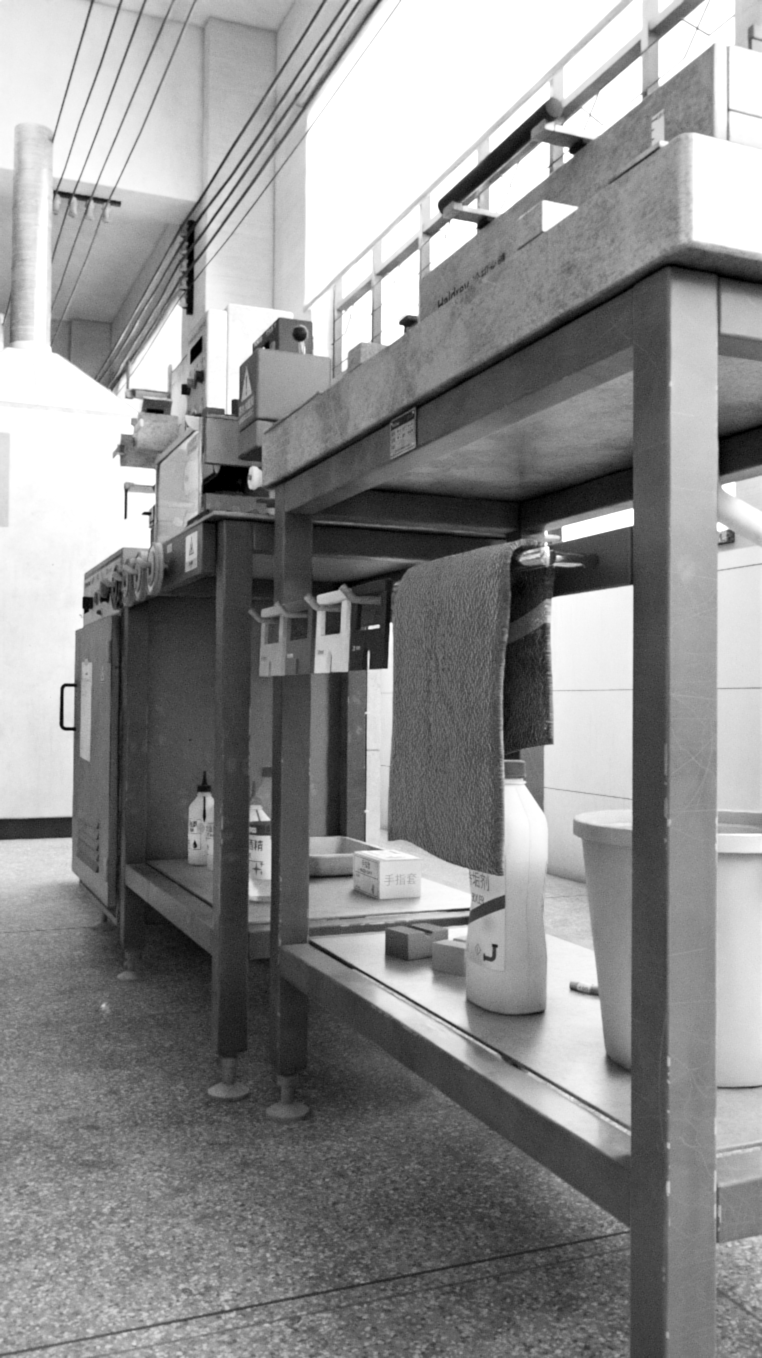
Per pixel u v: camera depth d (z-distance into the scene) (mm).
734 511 1219
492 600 818
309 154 5819
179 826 2289
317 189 5695
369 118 5066
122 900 2190
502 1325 979
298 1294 1028
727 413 1116
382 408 1147
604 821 1075
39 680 4397
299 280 6030
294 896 1468
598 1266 1084
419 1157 1343
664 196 725
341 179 5380
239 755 1547
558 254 842
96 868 2348
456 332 996
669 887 728
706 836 739
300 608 1310
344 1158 1338
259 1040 1804
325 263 5565
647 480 753
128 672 2187
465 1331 970
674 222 715
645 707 751
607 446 1264
